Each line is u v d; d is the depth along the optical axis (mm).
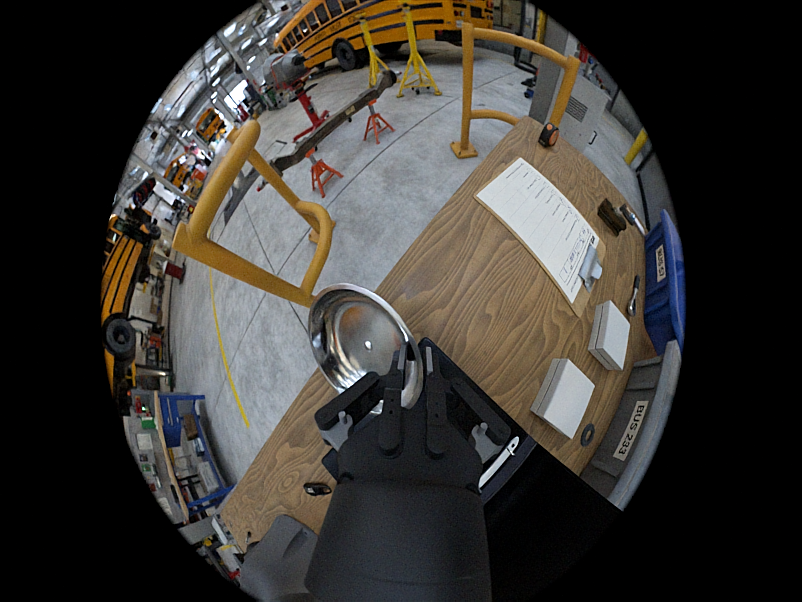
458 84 1750
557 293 236
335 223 1440
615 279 193
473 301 274
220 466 1226
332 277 1327
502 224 289
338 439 88
